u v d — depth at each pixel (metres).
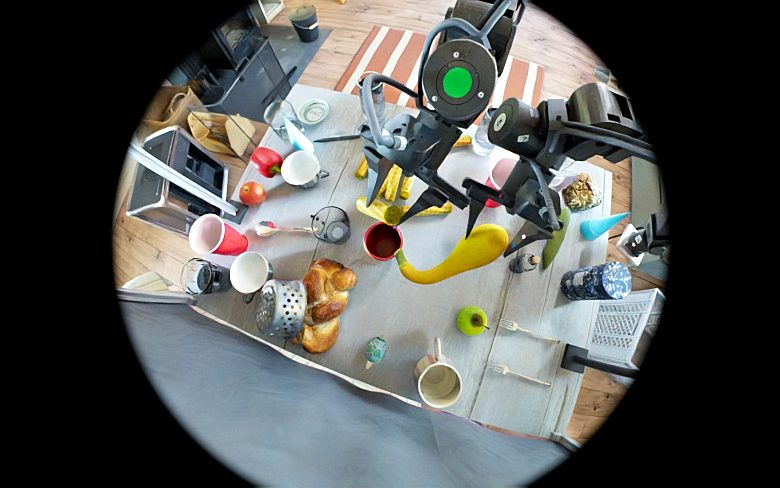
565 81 1.676
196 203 1.375
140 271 1.457
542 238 0.353
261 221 0.622
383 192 0.622
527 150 0.292
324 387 0.456
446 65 0.187
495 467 0.334
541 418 0.500
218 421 0.250
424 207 0.306
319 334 0.518
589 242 0.590
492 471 0.318
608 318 1.157
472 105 0.194
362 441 0.325
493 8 0.181
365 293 0.585
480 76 0.183
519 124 0.267
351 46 1.824
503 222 0.611
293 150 0.686
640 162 1.333
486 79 0.183
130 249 1.501
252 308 0.587
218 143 1.503
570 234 0.597
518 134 0.274
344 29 1.885
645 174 1.267
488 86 0.185
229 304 0.591
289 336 0.508
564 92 1.649
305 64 1.790
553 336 0.542
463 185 0.371
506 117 0.283
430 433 0.410
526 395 0.515
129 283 0.964
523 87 1.658
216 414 0.262
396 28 1.859
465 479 0.287
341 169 0.665
